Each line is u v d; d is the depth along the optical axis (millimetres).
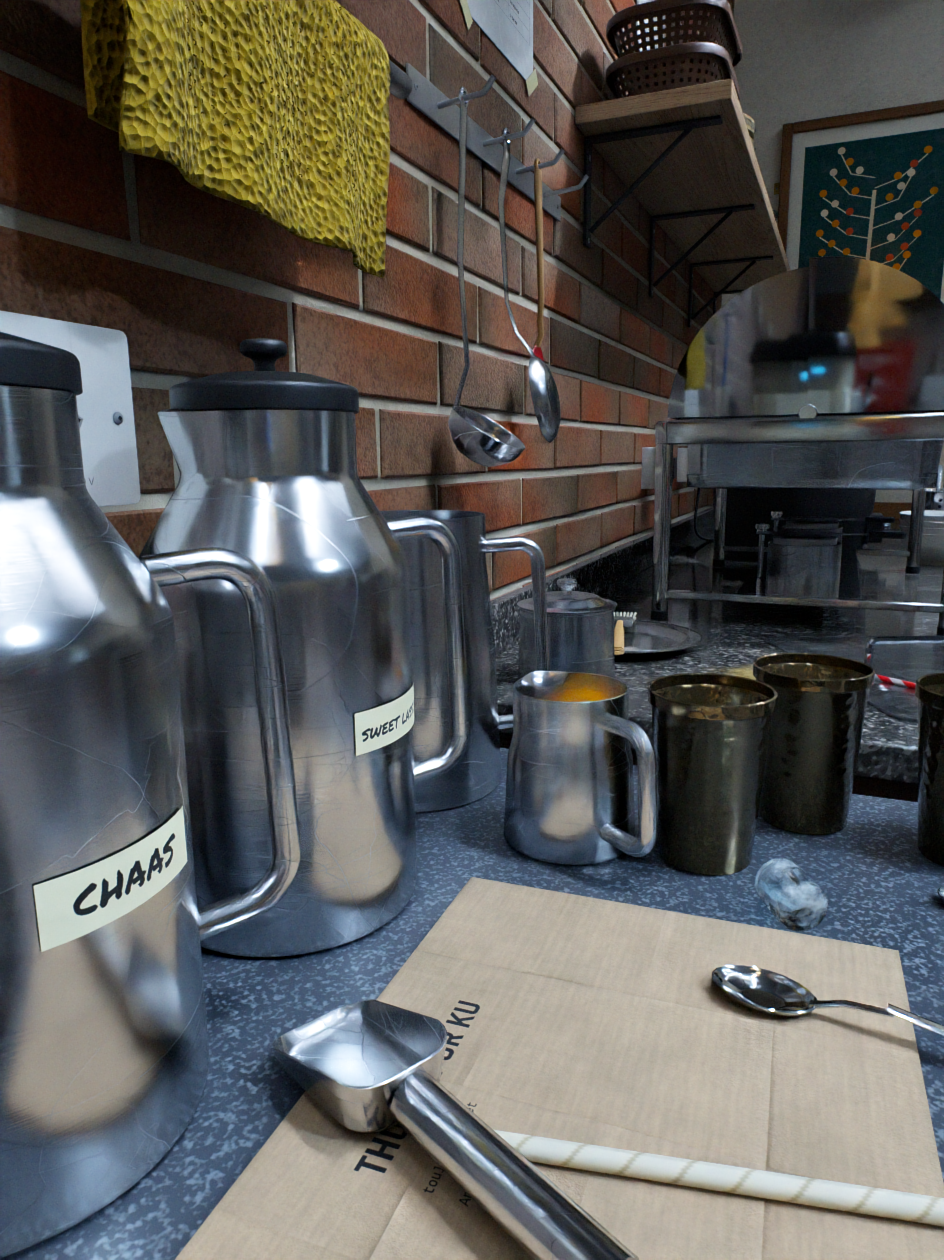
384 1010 336
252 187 446
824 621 1121
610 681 523
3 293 409
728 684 822
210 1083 320
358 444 715
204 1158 285
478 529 560
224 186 435
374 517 407
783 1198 259
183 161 402
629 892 455
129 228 481
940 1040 338
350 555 380
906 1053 326
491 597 1024
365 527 395
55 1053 246
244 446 373
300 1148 284
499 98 938
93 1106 256
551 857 485
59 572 242
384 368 746
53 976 242
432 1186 269
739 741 693
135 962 264
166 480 516
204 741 378
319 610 371
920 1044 336
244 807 380
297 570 365
